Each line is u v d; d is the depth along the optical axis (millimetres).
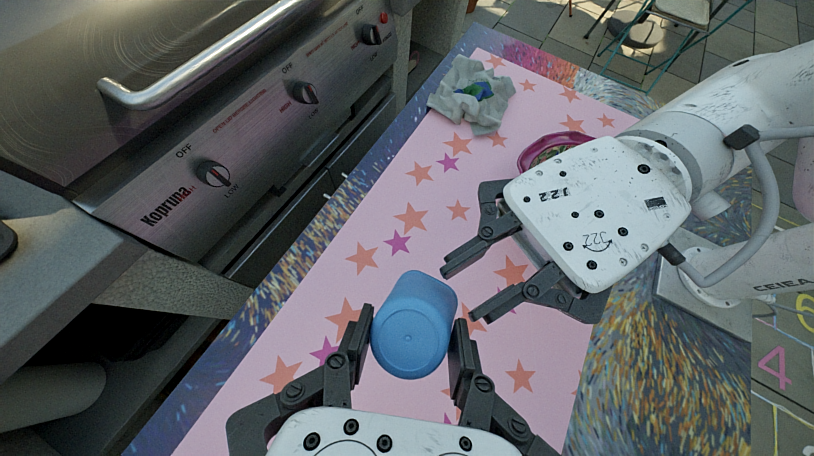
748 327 517
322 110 602
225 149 464
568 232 187
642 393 466
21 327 311
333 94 612
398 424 107
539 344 481
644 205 185
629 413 452
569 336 491
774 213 168
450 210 573
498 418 128
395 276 507
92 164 351
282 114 527
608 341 496
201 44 394
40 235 352
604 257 179
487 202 220
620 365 481
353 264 509
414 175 600
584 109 733
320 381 132
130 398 633
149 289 468
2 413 471
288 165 594
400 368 160
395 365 161
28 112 292
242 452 104
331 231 534
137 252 385
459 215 570
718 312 524
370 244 527
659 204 184
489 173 620
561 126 700
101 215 363
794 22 2578
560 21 2239
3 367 314
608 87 782
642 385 471
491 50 803
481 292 509
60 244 350
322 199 816
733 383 486
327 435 100
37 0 283
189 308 578
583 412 447
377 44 636
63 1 295
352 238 529
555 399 449
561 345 484
